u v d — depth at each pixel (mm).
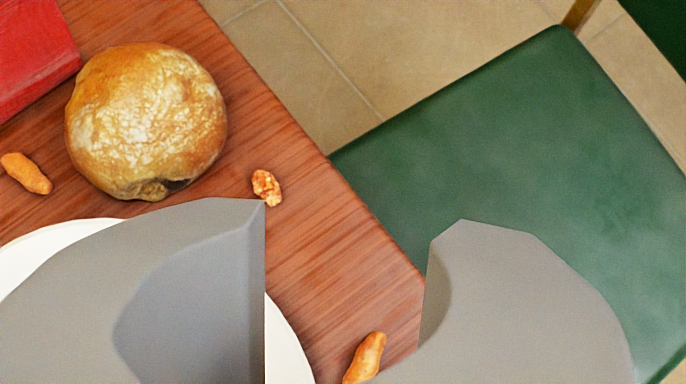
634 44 1391
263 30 1332
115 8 472
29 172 413
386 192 738
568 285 97
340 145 1257
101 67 394
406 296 415
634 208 752
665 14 700
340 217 429
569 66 812
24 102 426
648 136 787
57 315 77
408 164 751
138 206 422
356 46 1333
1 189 419
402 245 718
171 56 404
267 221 425
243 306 119
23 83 439
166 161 392
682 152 1307
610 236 738
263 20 1340
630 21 1413
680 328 705
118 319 77
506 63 806
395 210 731
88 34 463
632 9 738
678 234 744
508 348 76
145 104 380
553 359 74
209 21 473
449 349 76
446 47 1347
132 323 83
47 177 425
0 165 425
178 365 102
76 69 438
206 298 107
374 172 745
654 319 707
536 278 99
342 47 1330
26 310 77
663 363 690
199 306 106
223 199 136
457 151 760
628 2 738
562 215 742
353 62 1320
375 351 391
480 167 755
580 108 792
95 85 391
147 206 423
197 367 108
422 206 735
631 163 772
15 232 410
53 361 68
